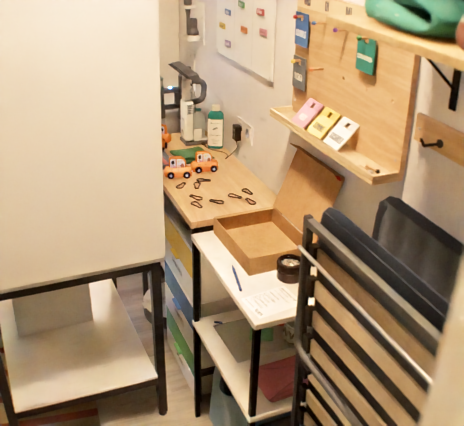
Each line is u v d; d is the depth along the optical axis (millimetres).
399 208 1372
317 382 1548
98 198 1853
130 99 1755
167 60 3107
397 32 1041
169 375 2628
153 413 2418
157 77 1759
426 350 1075
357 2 1570
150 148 1852
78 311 2550
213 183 2347
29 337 2481
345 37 1616
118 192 1873
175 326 2611
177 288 2463
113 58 1679
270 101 2192
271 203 2196
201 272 2228
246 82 2369
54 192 1784
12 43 1545
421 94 1395
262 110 2271
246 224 2068
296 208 1960
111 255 1961
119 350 2428
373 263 1205
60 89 1656
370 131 1585
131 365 2348
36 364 2330
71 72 1648
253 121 2368
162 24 3010
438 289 1266
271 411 1779
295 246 1836
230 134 2625
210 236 2010
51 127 1694
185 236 2262
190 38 2719
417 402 1121
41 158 1721
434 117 1365
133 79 1732
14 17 1516
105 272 1987
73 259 1910
